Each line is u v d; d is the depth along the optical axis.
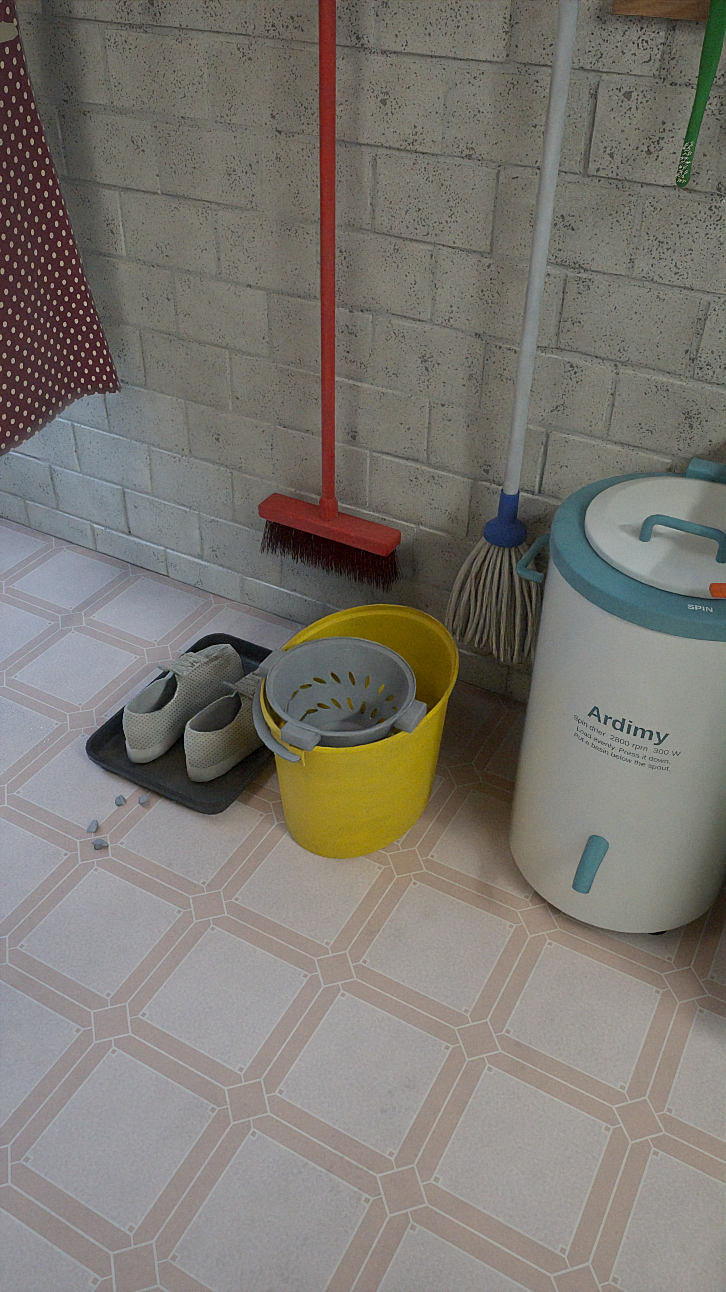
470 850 1.614
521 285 1.457
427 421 1.664
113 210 1.742
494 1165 1.226
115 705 1.872
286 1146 1.239
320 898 1.535
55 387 1.783
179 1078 1.306
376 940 1.477
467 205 1.433
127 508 2.146
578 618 1.211
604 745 1.268
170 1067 1.317
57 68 1.643
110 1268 1.129
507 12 1.274
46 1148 1.232
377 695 1.578
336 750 1.410
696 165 1.263
